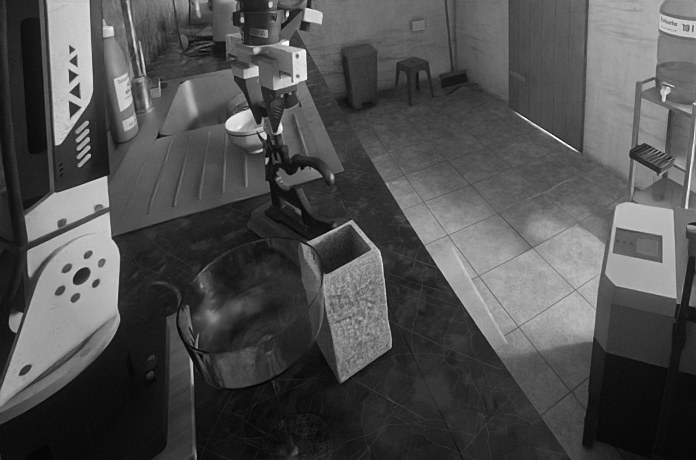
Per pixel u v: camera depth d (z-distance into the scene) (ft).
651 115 7.116
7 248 0.895
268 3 1.728
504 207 7.154
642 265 3.428
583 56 8.328
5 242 0.900
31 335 0.914
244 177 2.390
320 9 10.890
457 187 7.727
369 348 1.346
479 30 11.992
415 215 6.946
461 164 8.484
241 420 1.154
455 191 7.608
